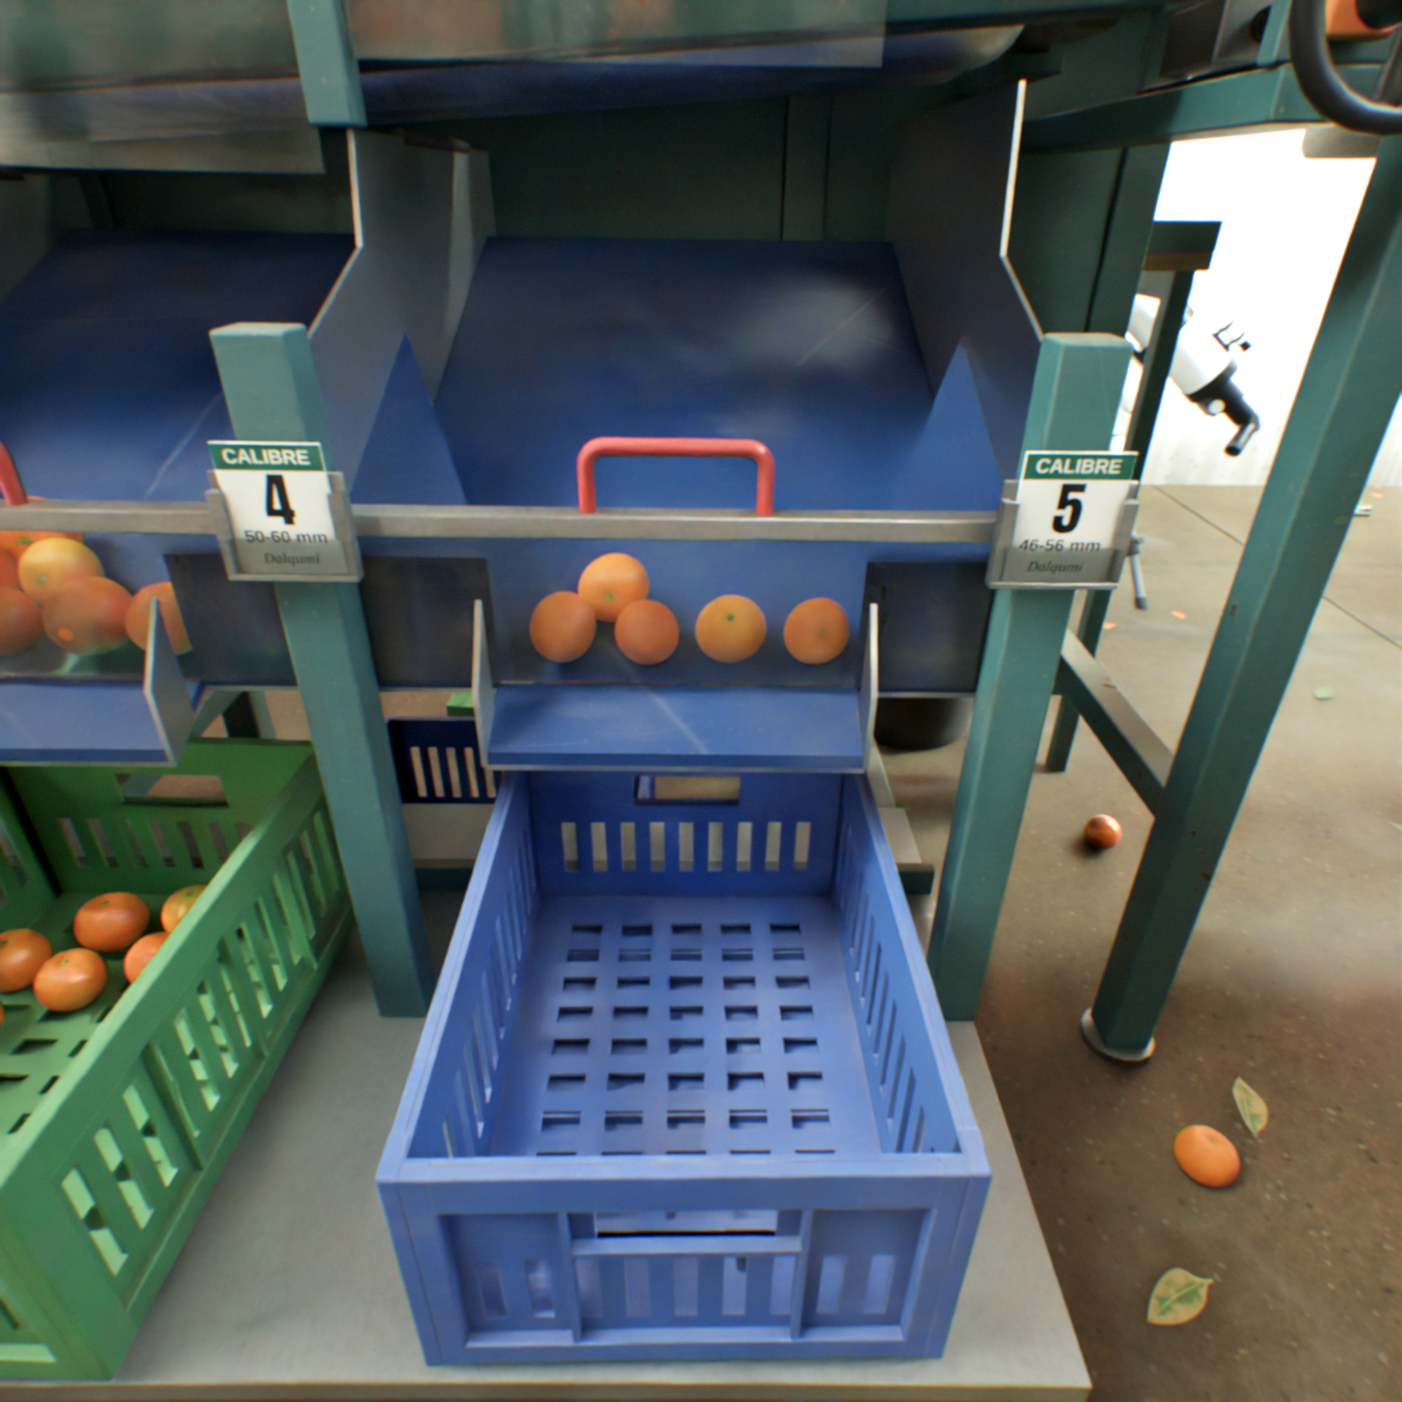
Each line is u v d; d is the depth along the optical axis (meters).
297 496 0.515
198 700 0.620
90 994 0.721
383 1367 0.527
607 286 0.934
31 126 0.737
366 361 0.645
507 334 0.875
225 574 0.588
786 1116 0.653
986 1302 0.561
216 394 0.808
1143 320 2.033
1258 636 0.763
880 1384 0.523
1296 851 1.357
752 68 0.707
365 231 0.642
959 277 0.740
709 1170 0.435
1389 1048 1.047
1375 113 0.487
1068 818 1.421
